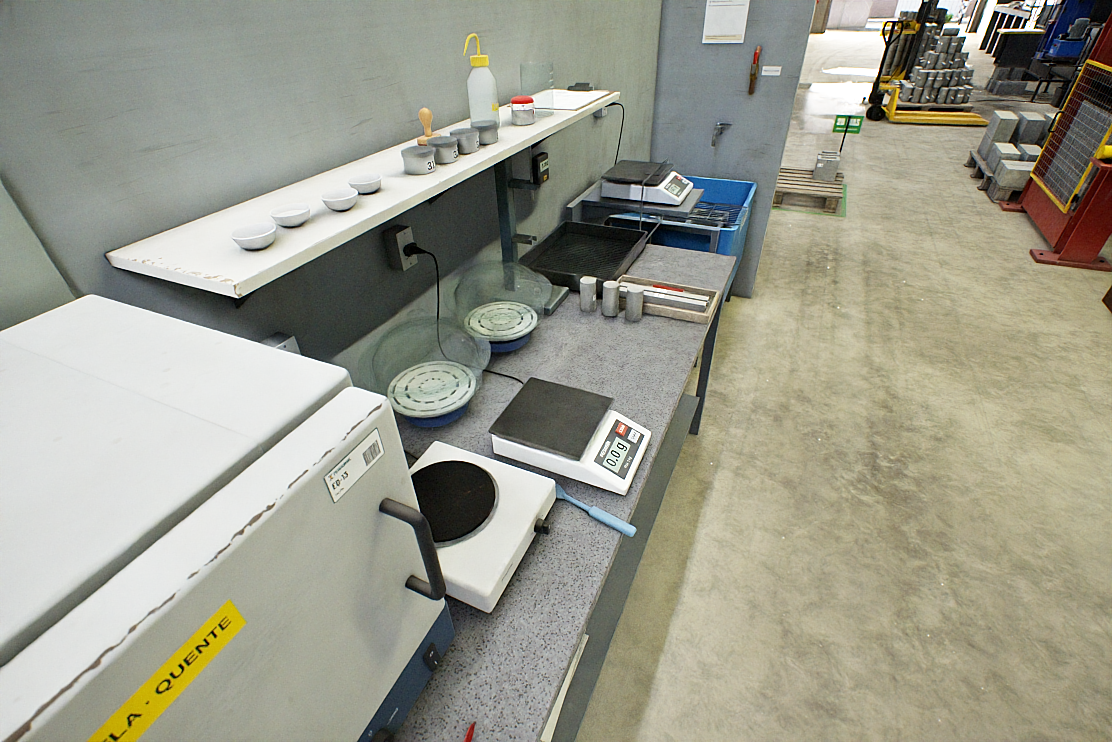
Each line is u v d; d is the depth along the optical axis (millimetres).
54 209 692
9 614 330
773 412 2545
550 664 791
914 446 2332
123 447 451
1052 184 4107
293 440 465
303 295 1089
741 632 1692
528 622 844
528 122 1367
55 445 456
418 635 676
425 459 1050
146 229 796
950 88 7493
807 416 2514
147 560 370
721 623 1717
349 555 509
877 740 1441
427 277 1459
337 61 1036
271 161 957
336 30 1019
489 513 929
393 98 1193
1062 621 1687
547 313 1628
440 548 881
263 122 926
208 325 918
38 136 662
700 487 2182
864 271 3726
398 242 1251
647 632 1701
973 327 3095
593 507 1009
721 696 1542
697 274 1830
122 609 341
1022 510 2038
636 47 2572
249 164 920
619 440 1104
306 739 513
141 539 382
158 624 344
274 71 923
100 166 727
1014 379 2690
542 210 2027
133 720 342
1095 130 3672
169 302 850
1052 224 3885
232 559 386
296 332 1094
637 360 1423
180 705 373
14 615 329
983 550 1903
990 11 16612
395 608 609
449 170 1045
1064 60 7928
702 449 2359
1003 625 1683
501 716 736
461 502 944
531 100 1347
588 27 2033
